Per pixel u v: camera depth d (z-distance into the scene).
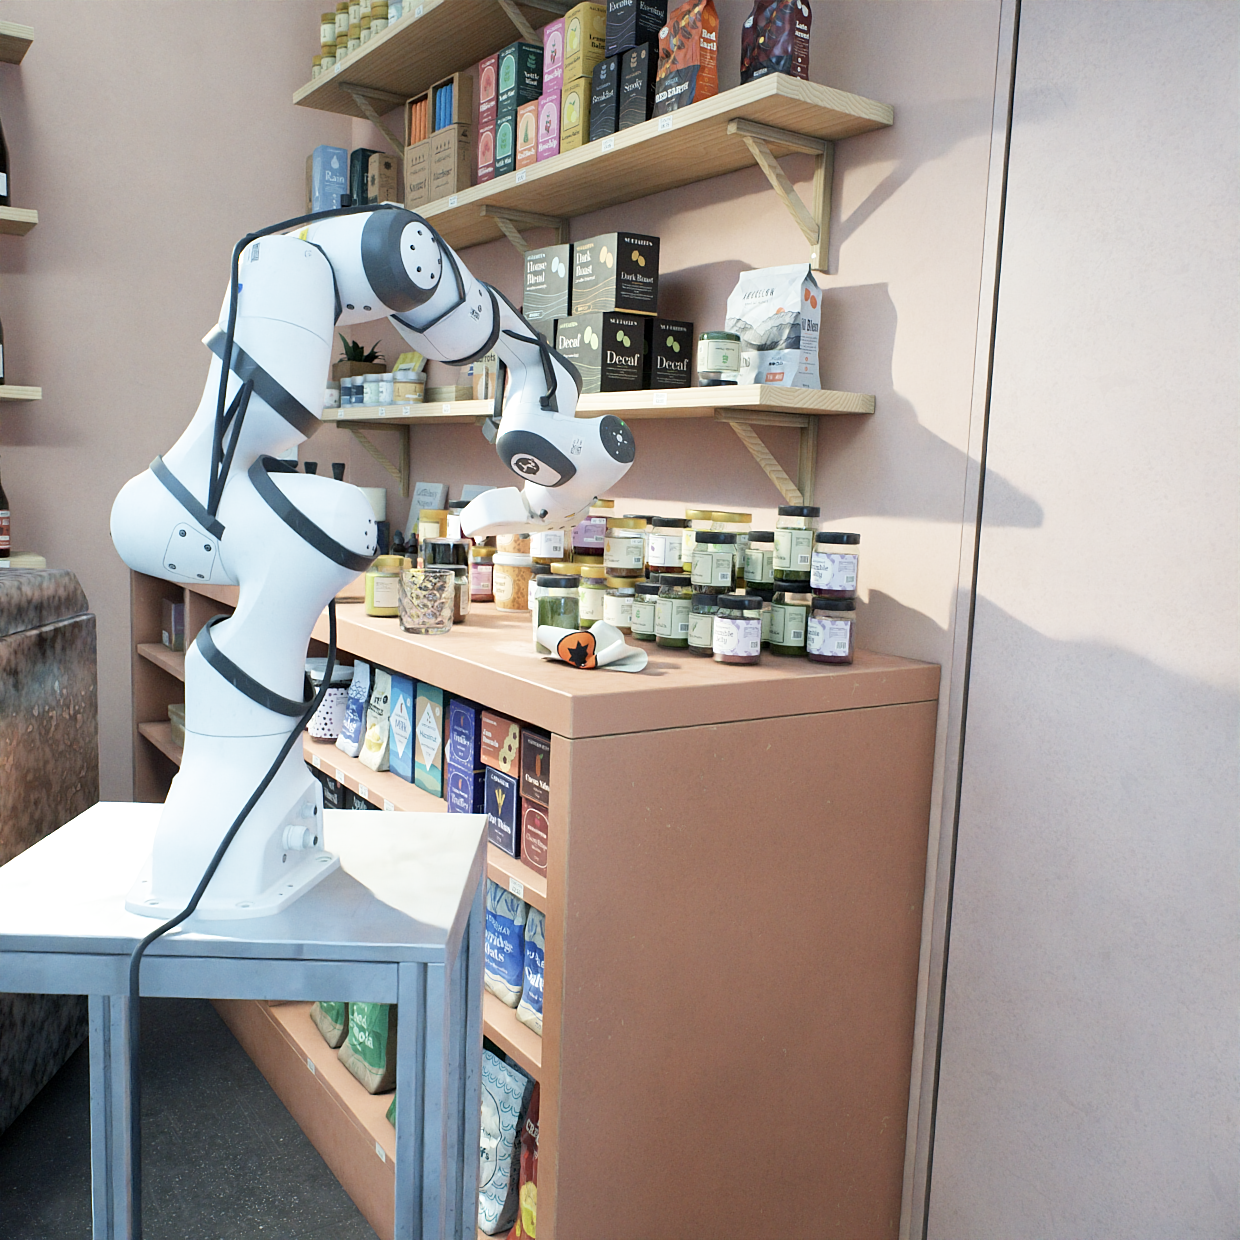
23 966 1.011
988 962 1.615
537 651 1.629
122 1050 1.388
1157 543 1.388
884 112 1.679
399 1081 1.029
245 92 3.157
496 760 1.563
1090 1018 1.488
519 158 2.168
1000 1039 1.604
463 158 2.455
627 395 1.880
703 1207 1.536
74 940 1.007
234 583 1.147
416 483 3.026
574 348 2.046
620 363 2.003
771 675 1.508
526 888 1.443
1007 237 1.543
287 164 3.241
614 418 1.610
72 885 1.120
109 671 3.153
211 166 3.134
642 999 1.435
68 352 3.002
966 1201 1.663
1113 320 1.424
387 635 1.743
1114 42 1.408
